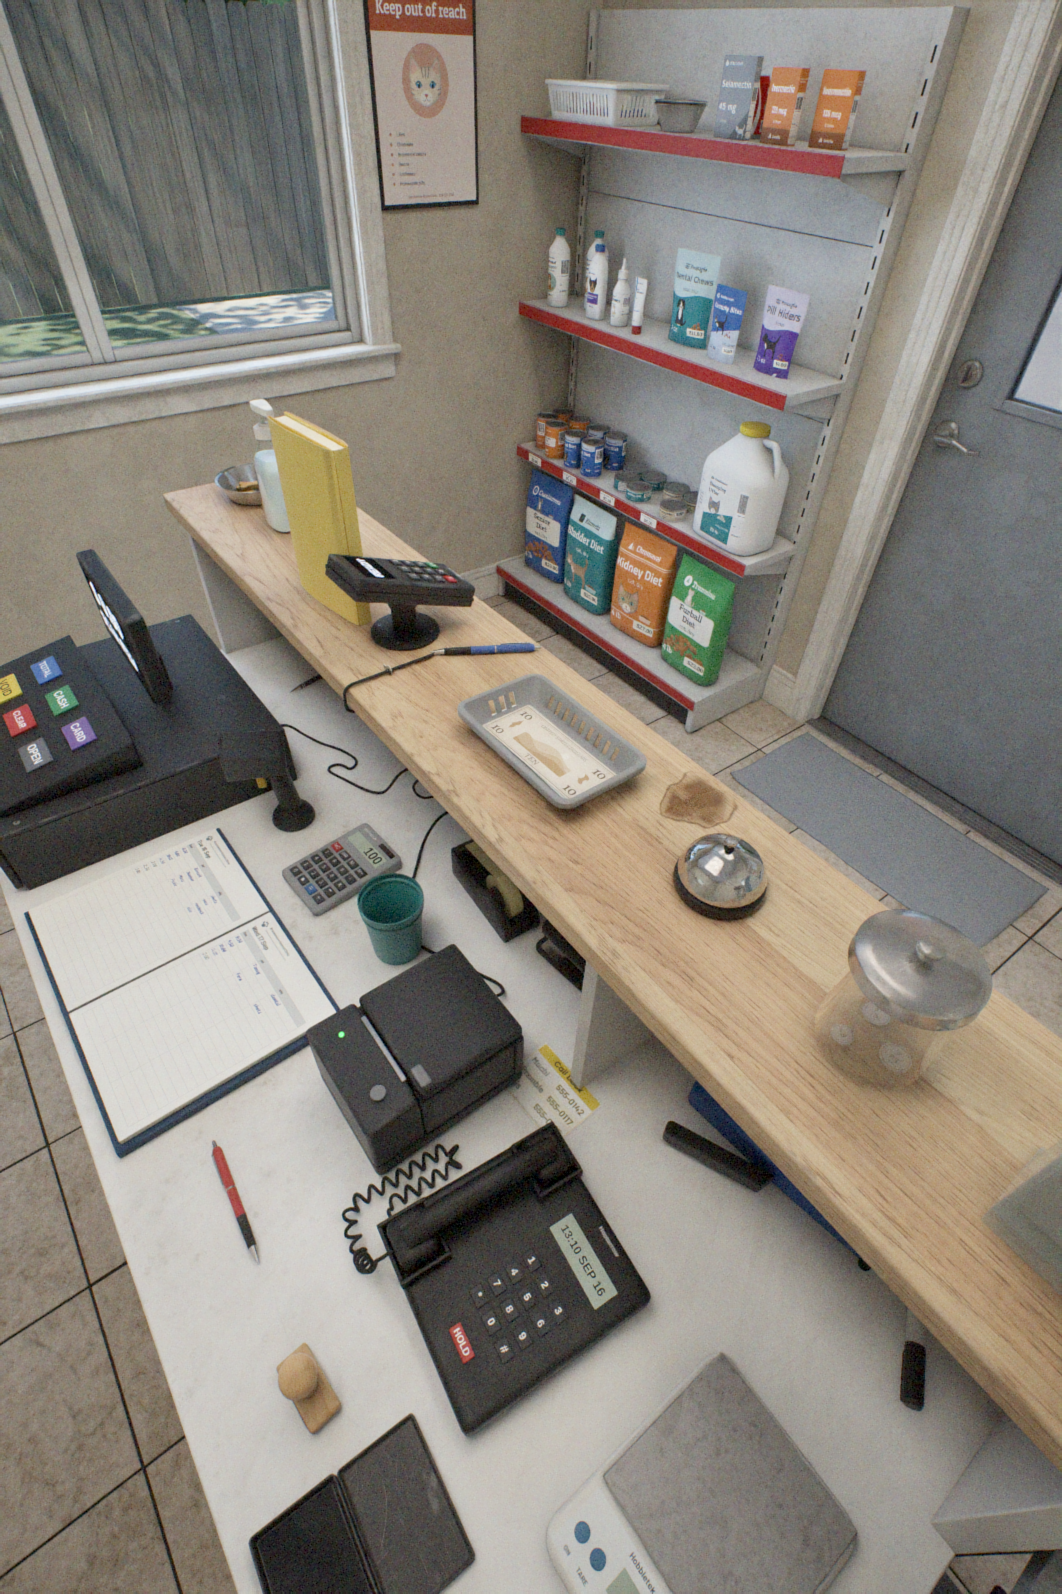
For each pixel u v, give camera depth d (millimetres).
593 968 673
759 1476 629
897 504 2127
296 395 2266
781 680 2622
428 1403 678
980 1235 503
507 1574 604
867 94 1692
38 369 1923
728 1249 773
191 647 1318
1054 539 1863
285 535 1185
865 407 2025
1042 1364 454
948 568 2096
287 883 1091
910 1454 664
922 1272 487
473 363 2545
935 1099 568
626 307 2270
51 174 1739
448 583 955
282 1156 823
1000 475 1900
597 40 2159
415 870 1109
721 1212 797
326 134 1991
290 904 1064
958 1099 569
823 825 2272
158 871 1073
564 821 762
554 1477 645
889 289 1863
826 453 2108
